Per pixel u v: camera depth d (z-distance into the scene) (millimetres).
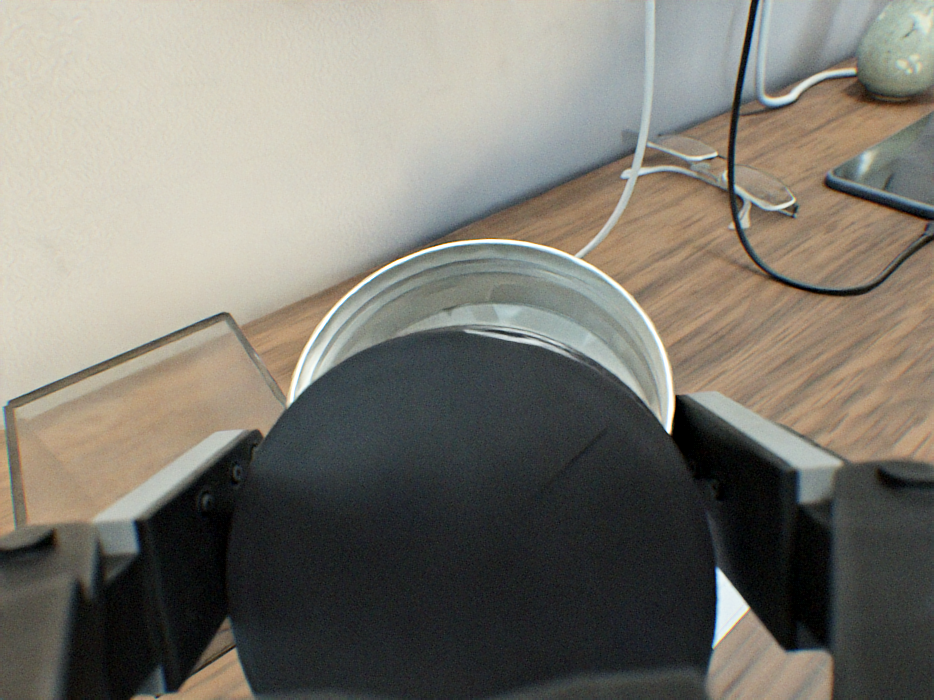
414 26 334
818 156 457
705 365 290
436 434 79
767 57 562
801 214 392
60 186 270
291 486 82
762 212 398
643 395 116
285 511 81
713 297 331
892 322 304
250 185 322
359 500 80
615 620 73
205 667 197
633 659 73
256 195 327
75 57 250
